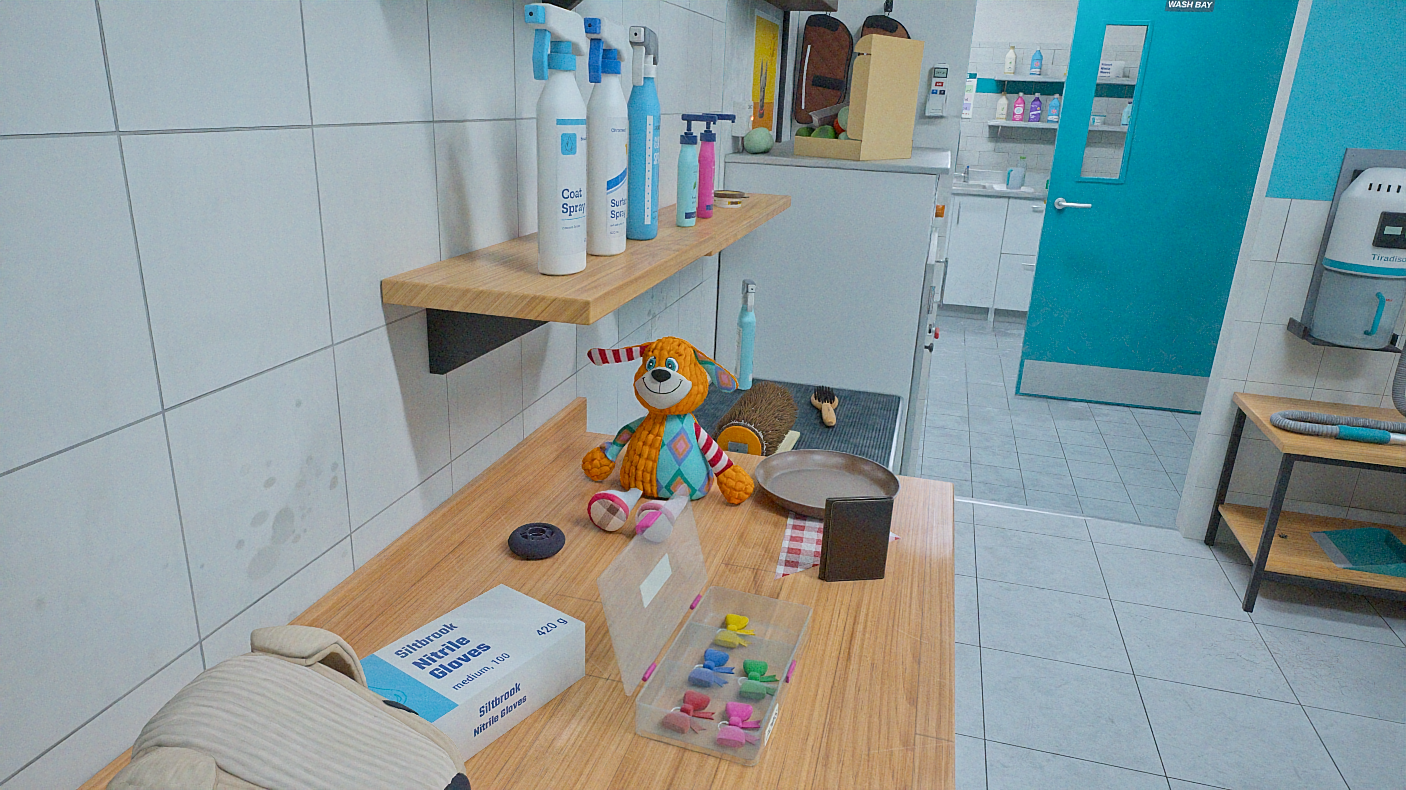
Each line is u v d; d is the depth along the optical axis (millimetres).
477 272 957
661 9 1654
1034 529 3219
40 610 591
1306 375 2939
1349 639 2618
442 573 1041
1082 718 2232
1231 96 4060
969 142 6479
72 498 604
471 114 1045
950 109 2982
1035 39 6179
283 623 831
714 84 2083
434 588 1009
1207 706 2296
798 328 2331
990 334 5930
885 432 1943
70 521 605
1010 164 6450
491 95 1085
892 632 961
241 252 724
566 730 795
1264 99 4034
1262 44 3972
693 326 2169
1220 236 4245
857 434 1925
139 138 620
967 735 2155
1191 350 4430
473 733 752
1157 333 4442
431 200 985
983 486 3564
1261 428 2730
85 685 632
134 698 675
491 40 1069
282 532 814
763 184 2243
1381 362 2870
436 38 956
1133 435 4192
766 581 1052
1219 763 2096
